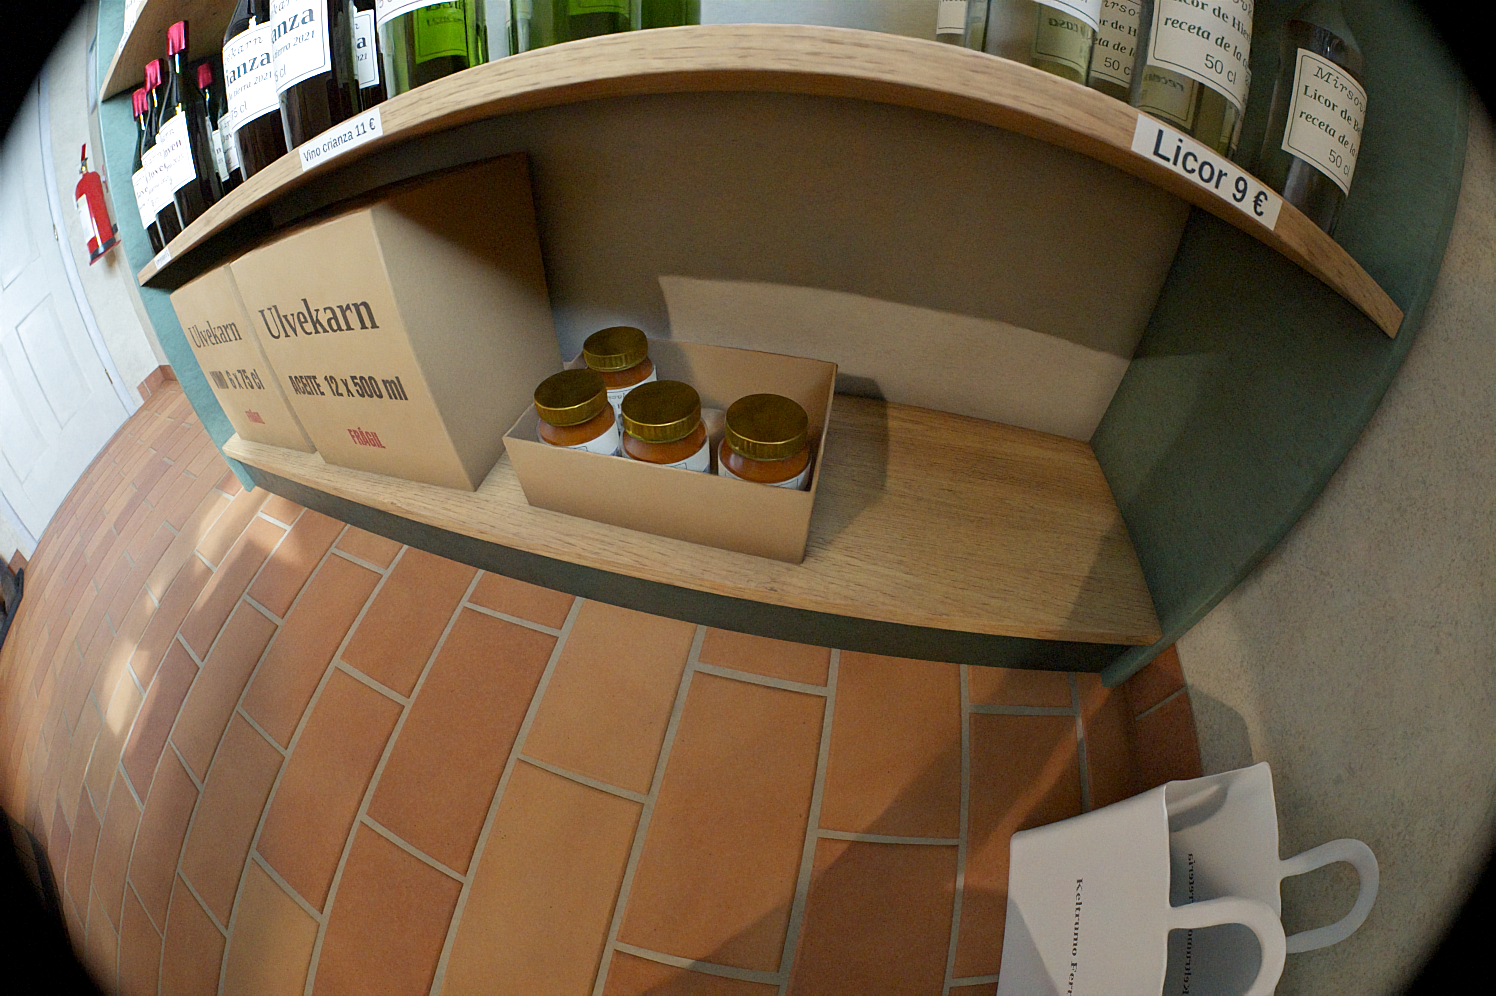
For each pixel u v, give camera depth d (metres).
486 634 0.471
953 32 0.216
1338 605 0.166
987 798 0.362
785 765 0.396
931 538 0.440
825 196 0.435
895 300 0.503
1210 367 0.320
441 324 0.362
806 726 0.424
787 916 0.294
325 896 0.219
